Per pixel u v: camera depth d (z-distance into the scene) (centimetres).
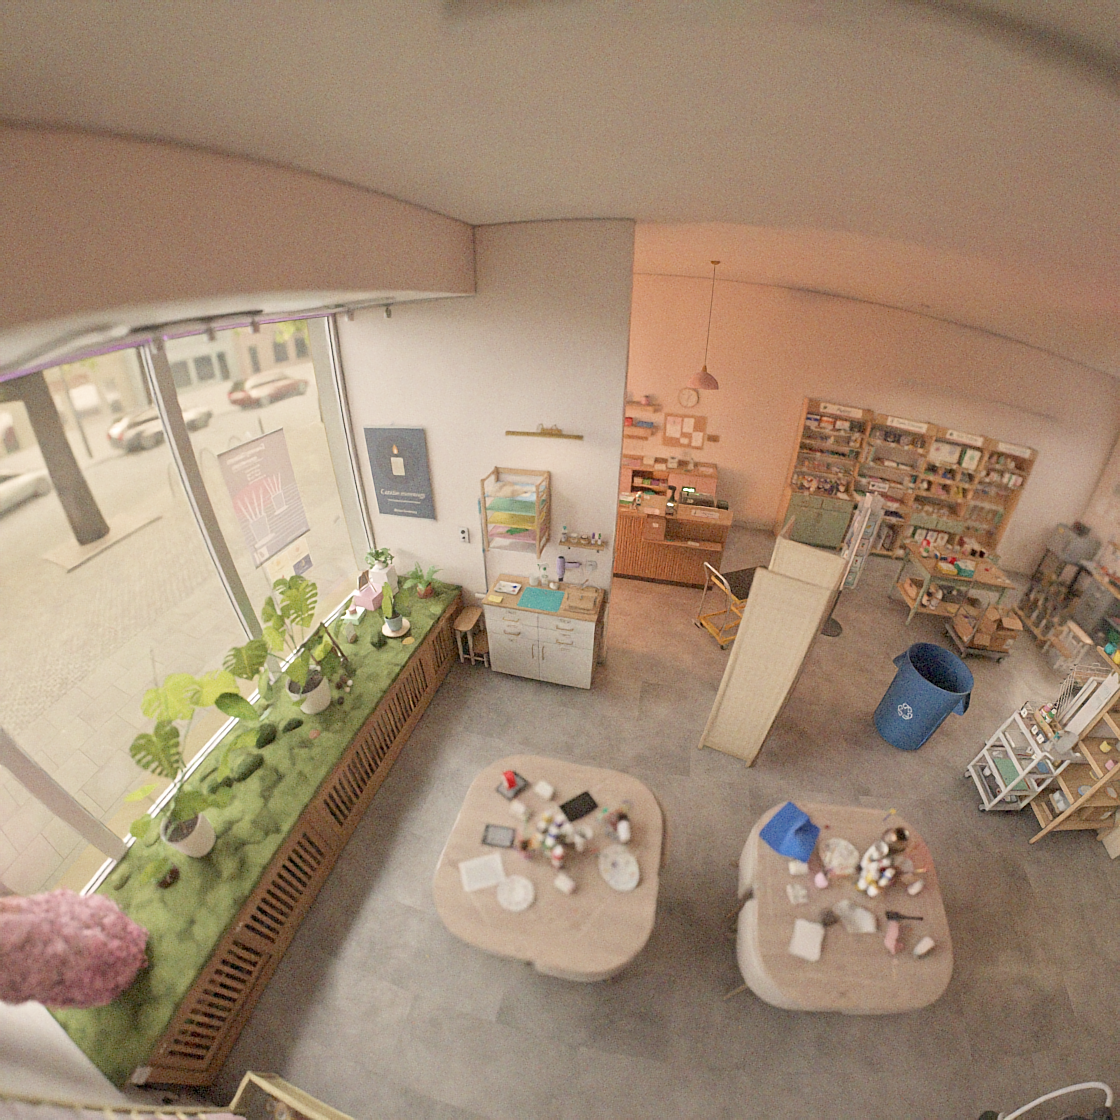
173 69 42.1
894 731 307.3
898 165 87.5
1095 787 172.6
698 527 468.9
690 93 75.3
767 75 61.7
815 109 71.1
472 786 221.4
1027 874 196.0
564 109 88.7
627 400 604.8
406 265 185.4
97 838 148.6
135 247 70.6
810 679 384.3
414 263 191.1
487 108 86.9
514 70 68.6
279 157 96.6
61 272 56.0
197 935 140.6
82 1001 86.1
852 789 282.4
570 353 271.1
